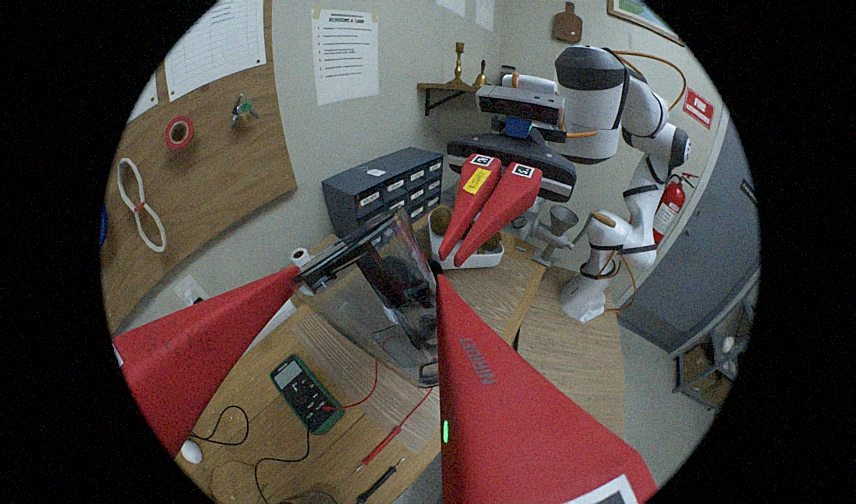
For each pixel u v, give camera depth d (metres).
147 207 0.153
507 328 0.476
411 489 0.669
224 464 0.157
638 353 1.155
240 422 0.249
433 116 0.808
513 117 0.187
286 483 0.185
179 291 0.288
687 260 0.811
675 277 0.925
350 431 0.298
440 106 0.807
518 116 0.181
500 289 0.559
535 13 0.619
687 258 0.807
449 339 0.055
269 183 0.409
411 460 0.268
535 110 0.163
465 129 1.056
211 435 0.192
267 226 0.476
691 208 0.639
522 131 0.191
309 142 0.470
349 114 0.519
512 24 0.744
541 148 0.187
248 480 0.156
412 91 0.648
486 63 0.882
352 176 0.562
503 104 0.176
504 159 0.199
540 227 0.583
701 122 0.363
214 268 0.374
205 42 0.106
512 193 0.166
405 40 0.487
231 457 0.179
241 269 0.448
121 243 0.116
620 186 0.952
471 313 0.069
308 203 0.560
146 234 0.175
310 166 0.509
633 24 0.316
